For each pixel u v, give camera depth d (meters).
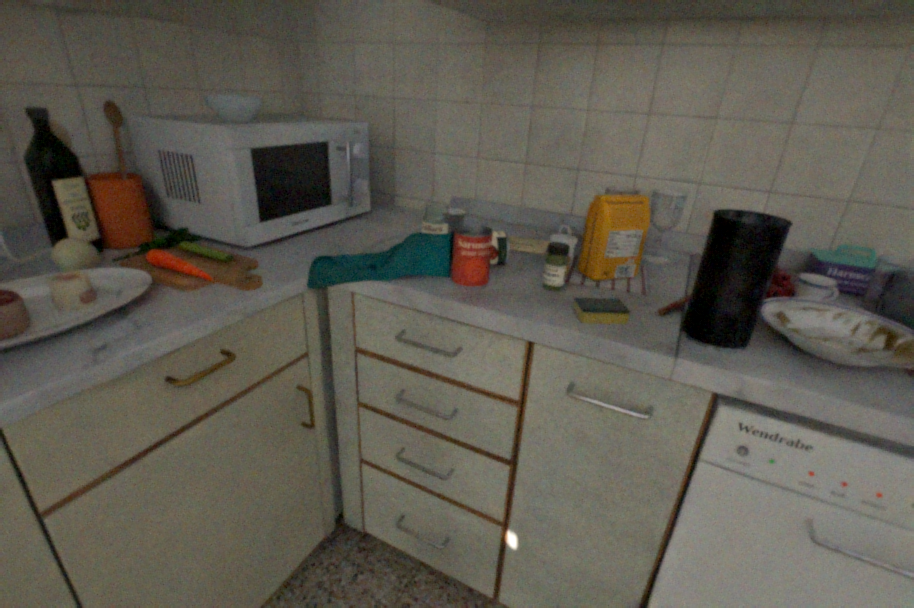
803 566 0.735
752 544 0.763
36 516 0.611
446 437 1.001
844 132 0.978
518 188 1.351
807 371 0.673
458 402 0.950
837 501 0.673
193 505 0.835
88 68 1.033
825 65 0.955
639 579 0.894
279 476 1.029
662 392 0.741
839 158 0.996
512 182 1.353
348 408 1.121
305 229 1.186
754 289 0.671
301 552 1.174
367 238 1.197
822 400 0.618
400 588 1.248
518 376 0.859
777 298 0.823
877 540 0.670
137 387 0.691
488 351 0.870
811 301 0.820
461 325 0.878
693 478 0.771
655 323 0.795
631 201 0.929
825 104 0.976
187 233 1.085
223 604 0.964
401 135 1.467
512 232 1.280
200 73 1.259
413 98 1.404
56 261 0.859
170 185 1.086
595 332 0.754
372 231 1.258
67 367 0.609
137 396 0.694
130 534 0.736
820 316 0.793
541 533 0.971
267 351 0.909
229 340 0.822
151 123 1.041
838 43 0.935
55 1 0.956
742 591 0.802
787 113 1.010
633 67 1.113
